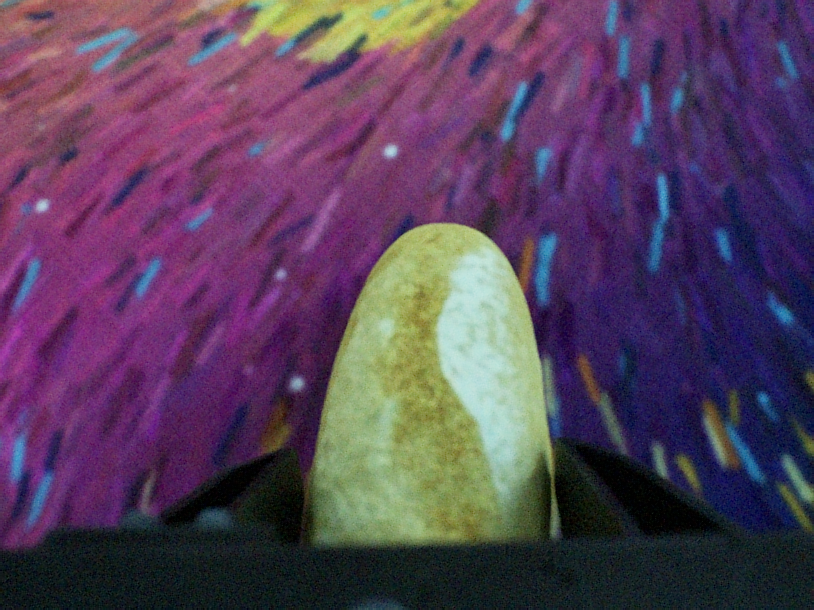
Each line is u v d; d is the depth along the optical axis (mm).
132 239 149
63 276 148
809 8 160
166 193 152
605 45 158
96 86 158
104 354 144
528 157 152
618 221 148
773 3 160
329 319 145
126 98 157
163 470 138
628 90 156
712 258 146
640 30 159
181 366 143
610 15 160
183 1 163
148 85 158
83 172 153
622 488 95
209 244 149
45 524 136
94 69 159
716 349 142
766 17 159
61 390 142
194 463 138
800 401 139
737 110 154
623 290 145
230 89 157
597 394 140
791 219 148
